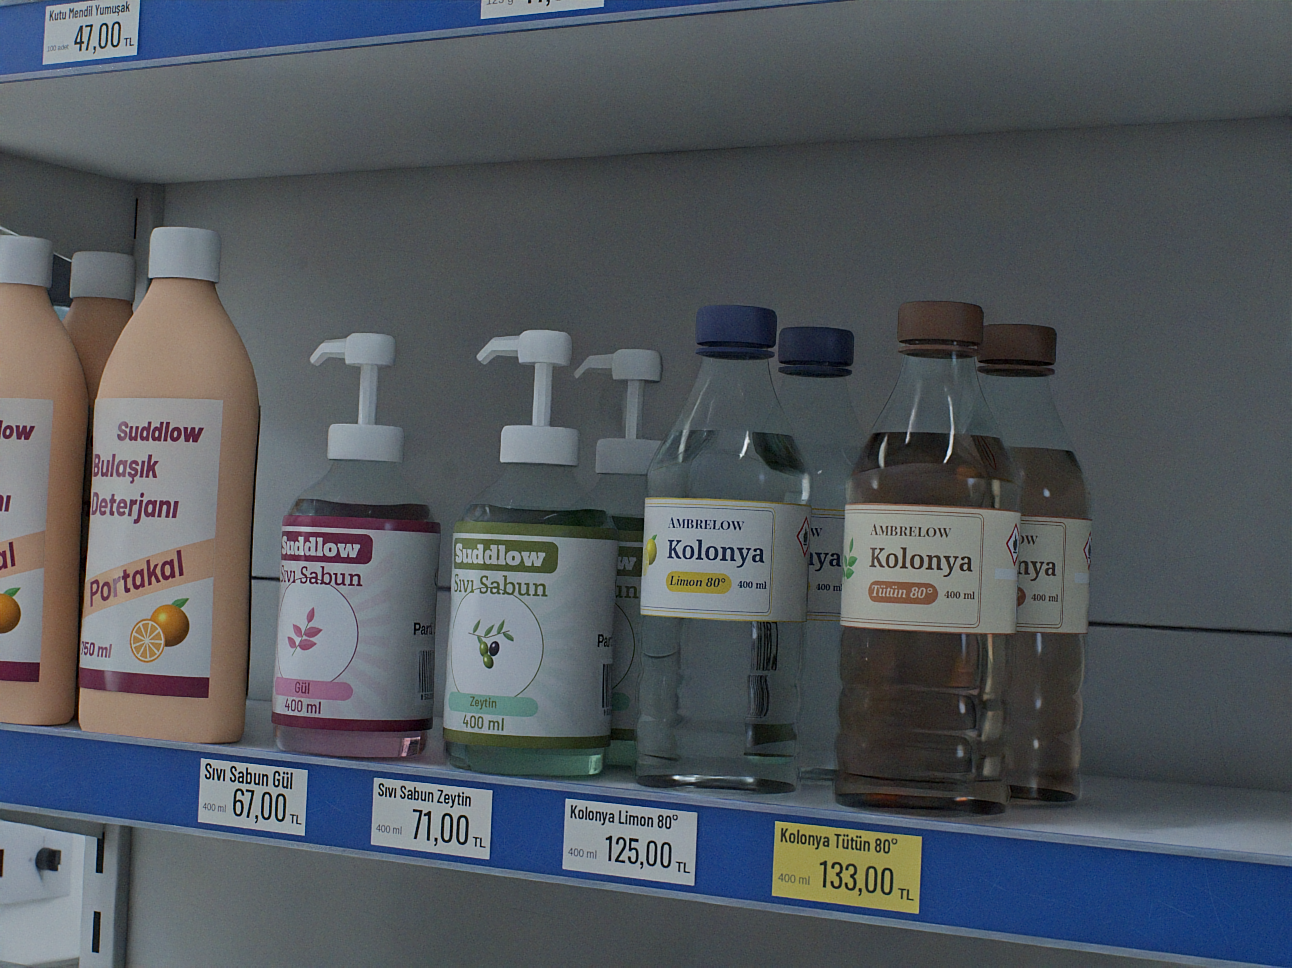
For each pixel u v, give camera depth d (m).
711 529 0.919
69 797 1.058
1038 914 0.816
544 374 1.003
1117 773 1.118
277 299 1.404
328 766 0.982
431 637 1.045
